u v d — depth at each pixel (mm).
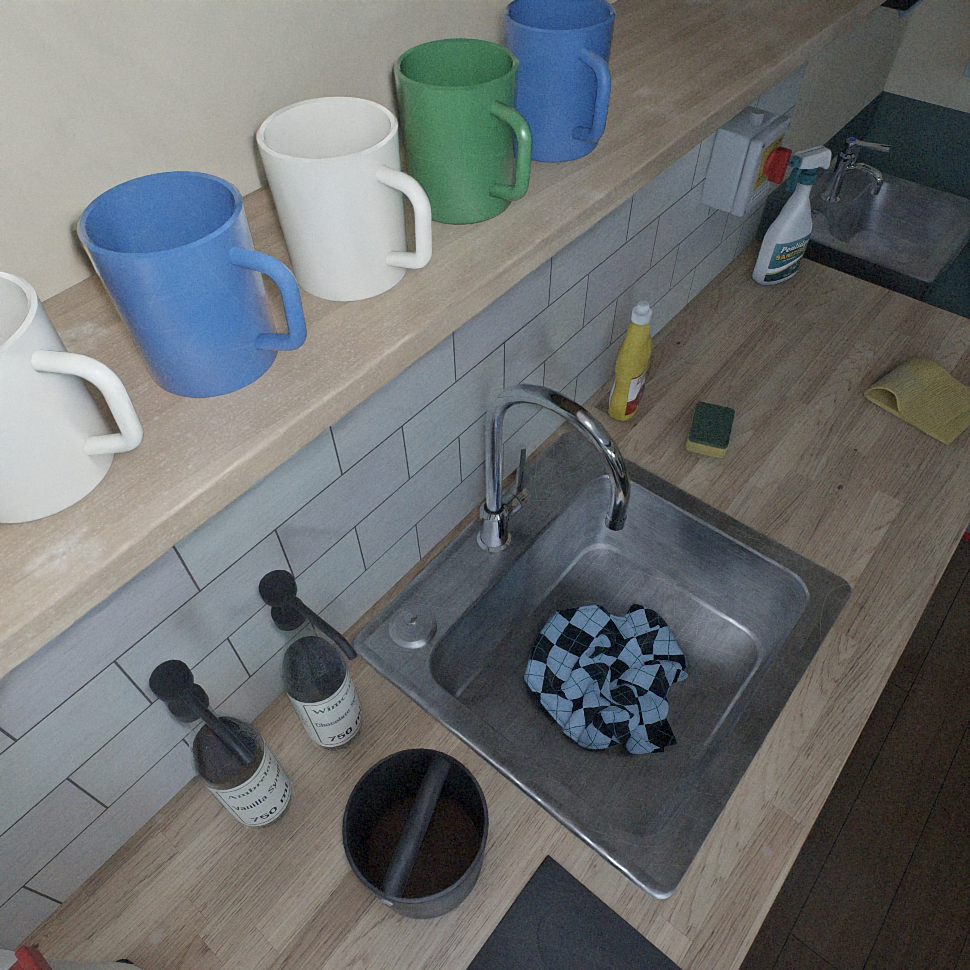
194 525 390
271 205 558
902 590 1068
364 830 829
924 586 1072
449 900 753
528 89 549
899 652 1007
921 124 1891
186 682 631
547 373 1145
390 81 631
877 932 1580
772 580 1124
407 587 1085
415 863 837
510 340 1002
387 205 442
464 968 787
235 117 536
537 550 1162
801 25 760
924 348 1401
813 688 977
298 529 834
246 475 402
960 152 1873
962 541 2213
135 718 774
